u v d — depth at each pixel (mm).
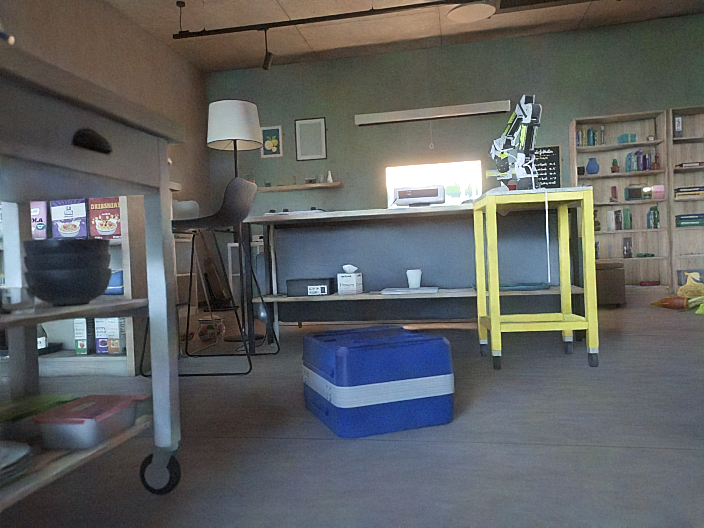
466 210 3086
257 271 3659
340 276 3270
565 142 6462
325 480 1363
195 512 1225
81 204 2875
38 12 4437
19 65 868
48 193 1216
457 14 4835
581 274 3274
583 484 1287
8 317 988
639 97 6308
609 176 6247
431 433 1683
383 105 6849
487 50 6604
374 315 3515
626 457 1442
